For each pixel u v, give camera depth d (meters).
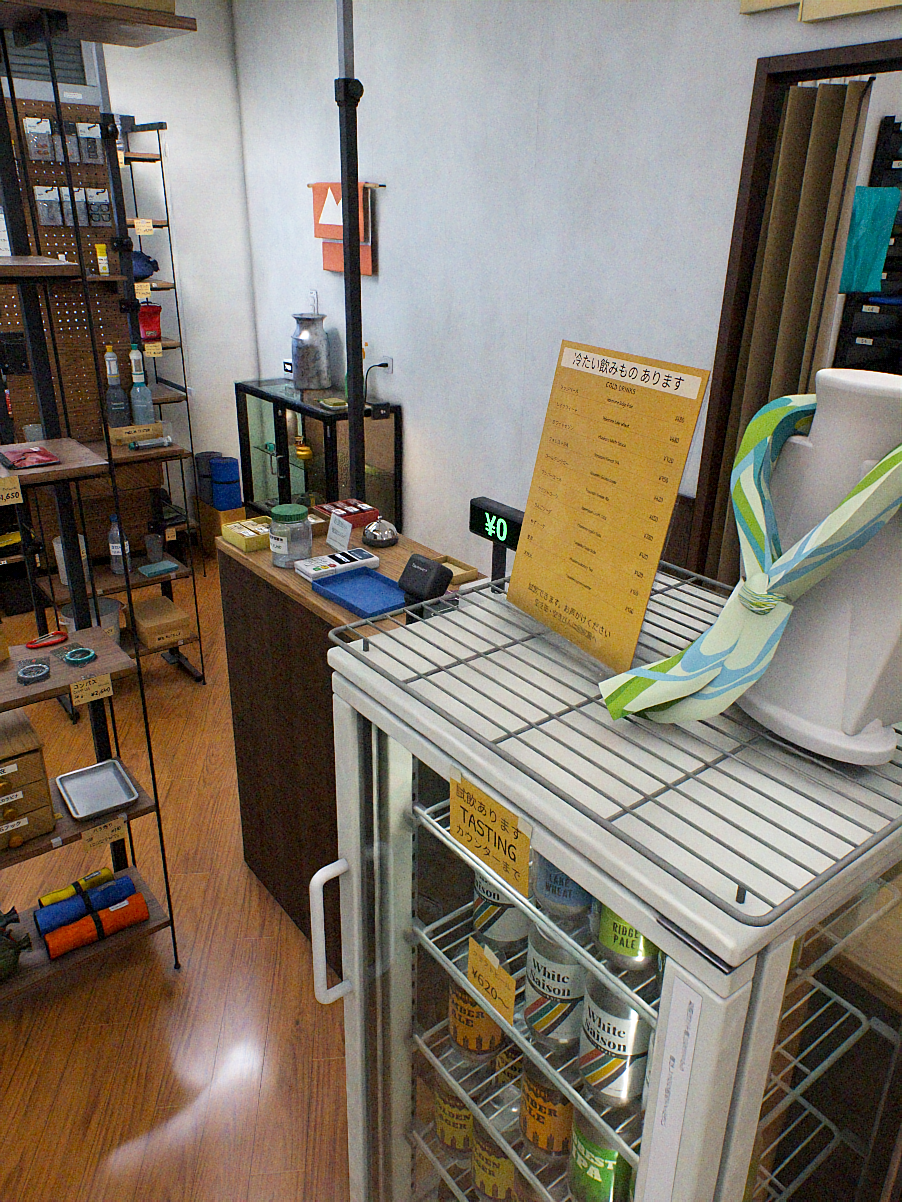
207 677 3.421
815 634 0.638
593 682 0.739
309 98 3.702
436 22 3.017
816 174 2.143
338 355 3.983
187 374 4.037
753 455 0.634
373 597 1.791
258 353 4.587
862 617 0.610
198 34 3.969
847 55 2.010
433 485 3.636
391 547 2.062
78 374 2.990
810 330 2.219
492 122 2.915
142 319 3.857
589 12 2.529
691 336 2.497
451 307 3.289
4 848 1.823
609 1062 0.756
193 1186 1.677
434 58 3.063
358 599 1.781
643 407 0.719
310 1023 1.998
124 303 3.000
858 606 0.611
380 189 3.464
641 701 0.672
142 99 3.914
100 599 3.220
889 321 3.530
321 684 1.830
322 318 3.820
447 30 2.984
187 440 4.520
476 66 2.916
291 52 3.728
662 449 0.701
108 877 2.167
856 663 0.620
